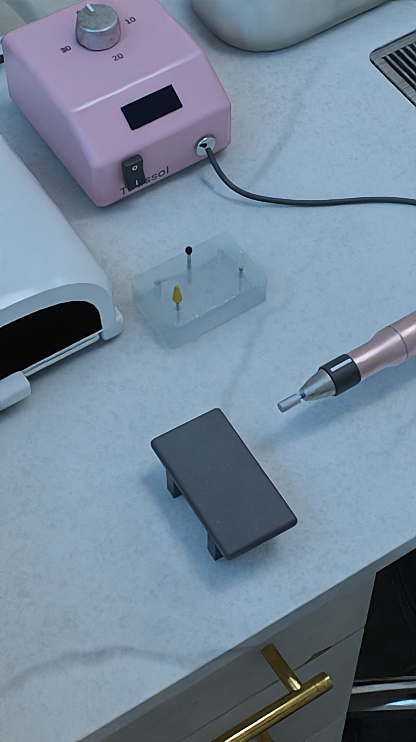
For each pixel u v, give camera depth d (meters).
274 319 0.968
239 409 0.929
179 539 0.878
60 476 0.902
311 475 0.902
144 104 0.989
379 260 0.996
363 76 1.092
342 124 1.065
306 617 0.936
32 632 0.845
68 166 1.021
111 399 0.934
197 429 0.881
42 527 0.883
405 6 1.134
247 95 1.082
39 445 0.915
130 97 0.988
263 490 0.858
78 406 0.931
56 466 0.906
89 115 0.978
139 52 1.005
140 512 0.888
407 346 0.906
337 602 0.949
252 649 0.923
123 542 0.877
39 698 0.823
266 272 0.990
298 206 1.022
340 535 0.879
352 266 0.993
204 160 1.046
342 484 0.899
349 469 0.905
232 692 0.960
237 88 1.086
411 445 0.914
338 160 1.046
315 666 1.019
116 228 1.012
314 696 0.915
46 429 0.921
